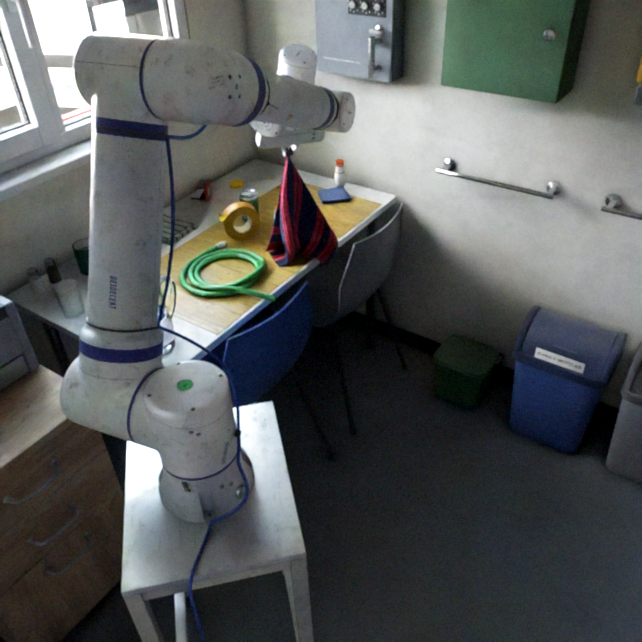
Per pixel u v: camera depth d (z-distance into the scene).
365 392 2.579
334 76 2.306
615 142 1.873
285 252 2.062
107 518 1.770
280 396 2.576
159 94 1.018
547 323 2.126
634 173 1.888
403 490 2.185
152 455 1.394
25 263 1.951
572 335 2.080
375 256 2.094
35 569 1.599
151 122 1.079
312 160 2.573
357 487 2.201
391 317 2.785
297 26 2.284
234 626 1.822
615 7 1.694
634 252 2.013
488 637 1.775
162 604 1.882
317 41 2.171
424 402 2.523
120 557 1.877
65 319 1.816
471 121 2.095
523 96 1.805
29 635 1.659
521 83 1.789
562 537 2.020
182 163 2.368
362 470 2.260
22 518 1.509
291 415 2.488
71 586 1.735
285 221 1.954
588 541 2.005
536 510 2.103
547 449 2.311
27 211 1.899
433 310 2.624
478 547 2.000
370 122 2.321
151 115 1.070
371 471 2.255
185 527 1.243
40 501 1.539
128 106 1.054
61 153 1.909
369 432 2.404
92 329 1.176
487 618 1.818
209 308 1.834
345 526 2.077
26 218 1.904
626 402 2.015
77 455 1.593
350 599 1.876
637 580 1.896
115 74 1.035
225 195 2.430
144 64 1.012
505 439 2.355
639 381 1.969
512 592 1.878
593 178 1.965
